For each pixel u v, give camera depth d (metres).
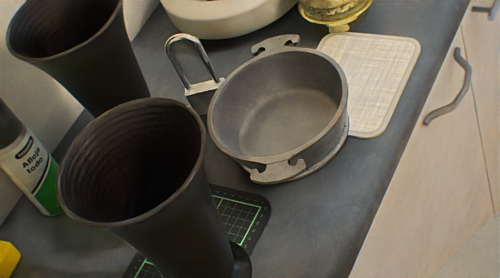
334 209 0.848
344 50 0.993
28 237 0.968
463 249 0.803
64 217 0.969
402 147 0.899
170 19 1.109
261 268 0.830
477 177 1.302
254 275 0.827
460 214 1.252
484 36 1.209
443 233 1.190
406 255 1.063
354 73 0.962
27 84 0.999
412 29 0.983
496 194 1.428
